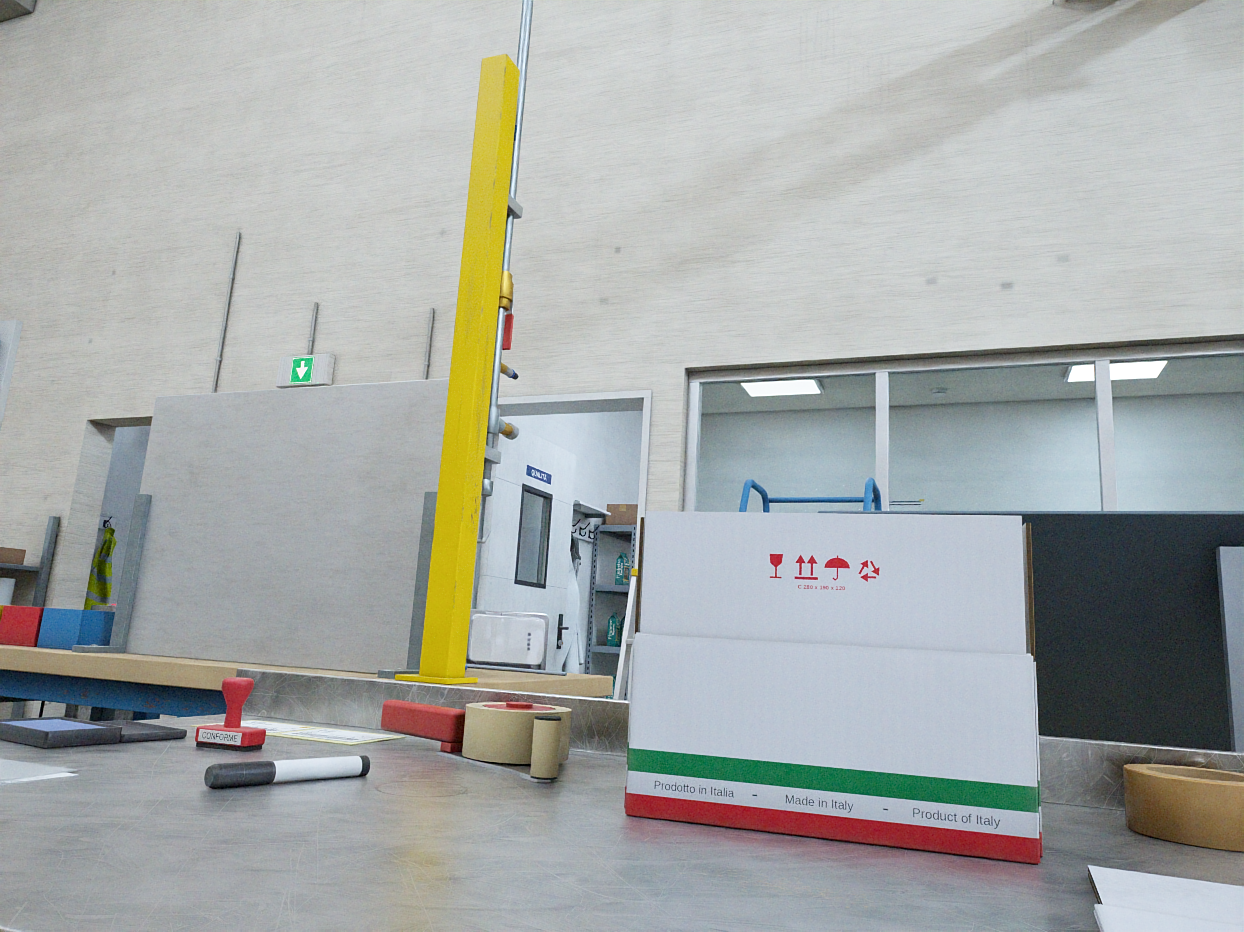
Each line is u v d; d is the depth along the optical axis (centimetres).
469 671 169.9
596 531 609.3
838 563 64.3
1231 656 87.3
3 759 72.4
